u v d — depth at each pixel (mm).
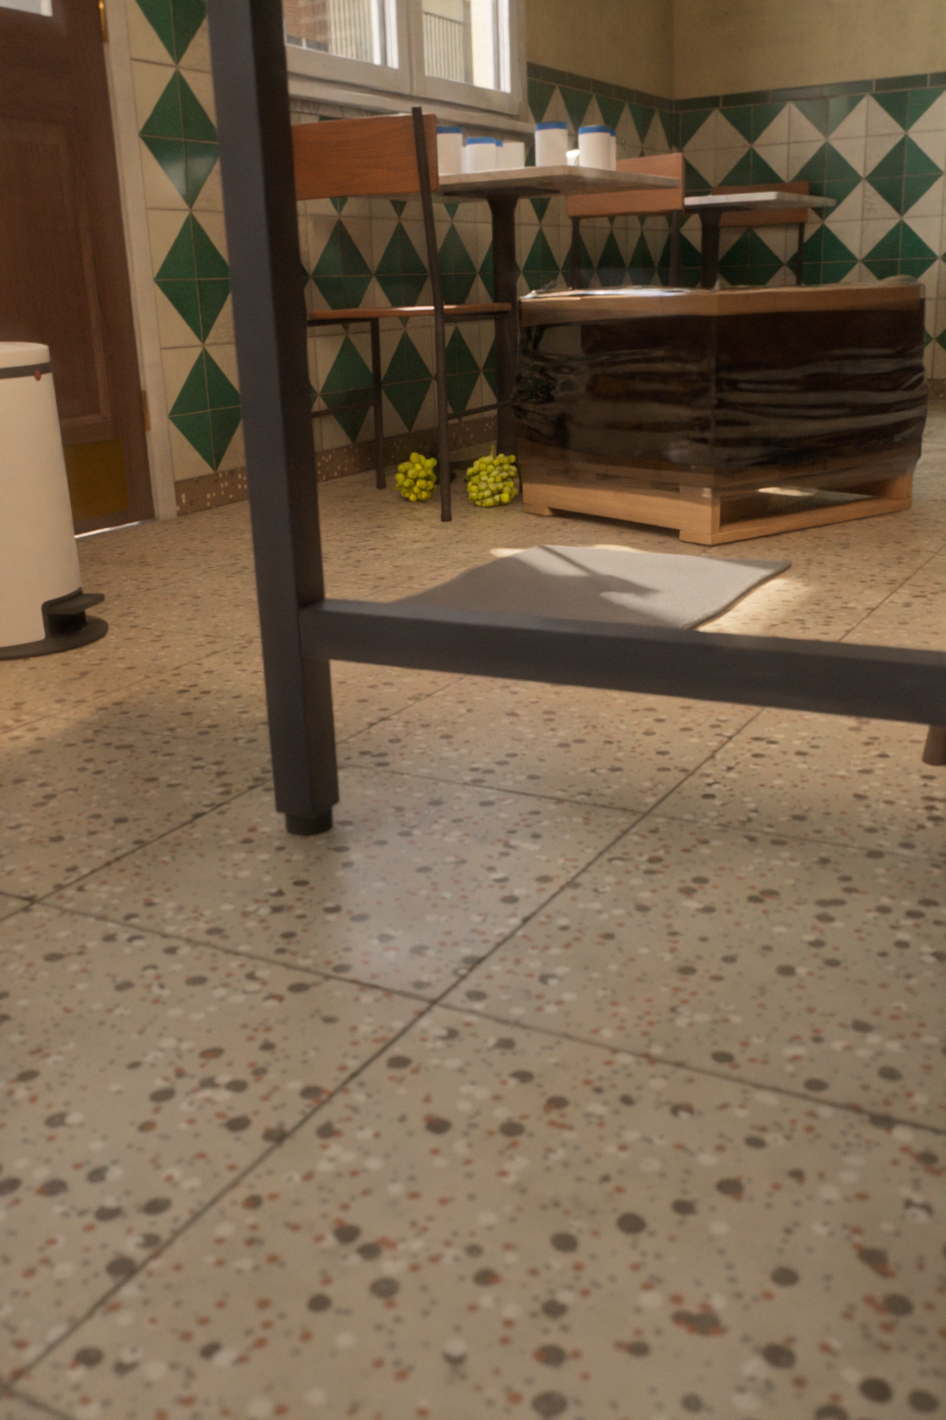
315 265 3530
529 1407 620
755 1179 771
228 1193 776
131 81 2876
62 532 2007
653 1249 718
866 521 2783
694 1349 650
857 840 1224
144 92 2932
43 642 1989
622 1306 679
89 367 2899
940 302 5185
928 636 1894
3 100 2615
